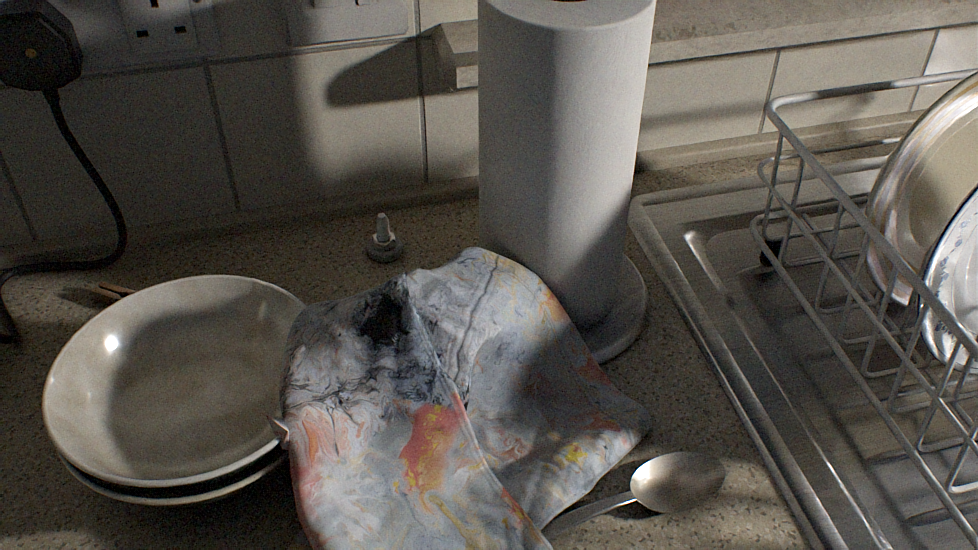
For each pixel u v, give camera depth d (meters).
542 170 0.534
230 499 0.543
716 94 0.767
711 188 0.764
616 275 0.624
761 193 0.762
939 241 0.508
